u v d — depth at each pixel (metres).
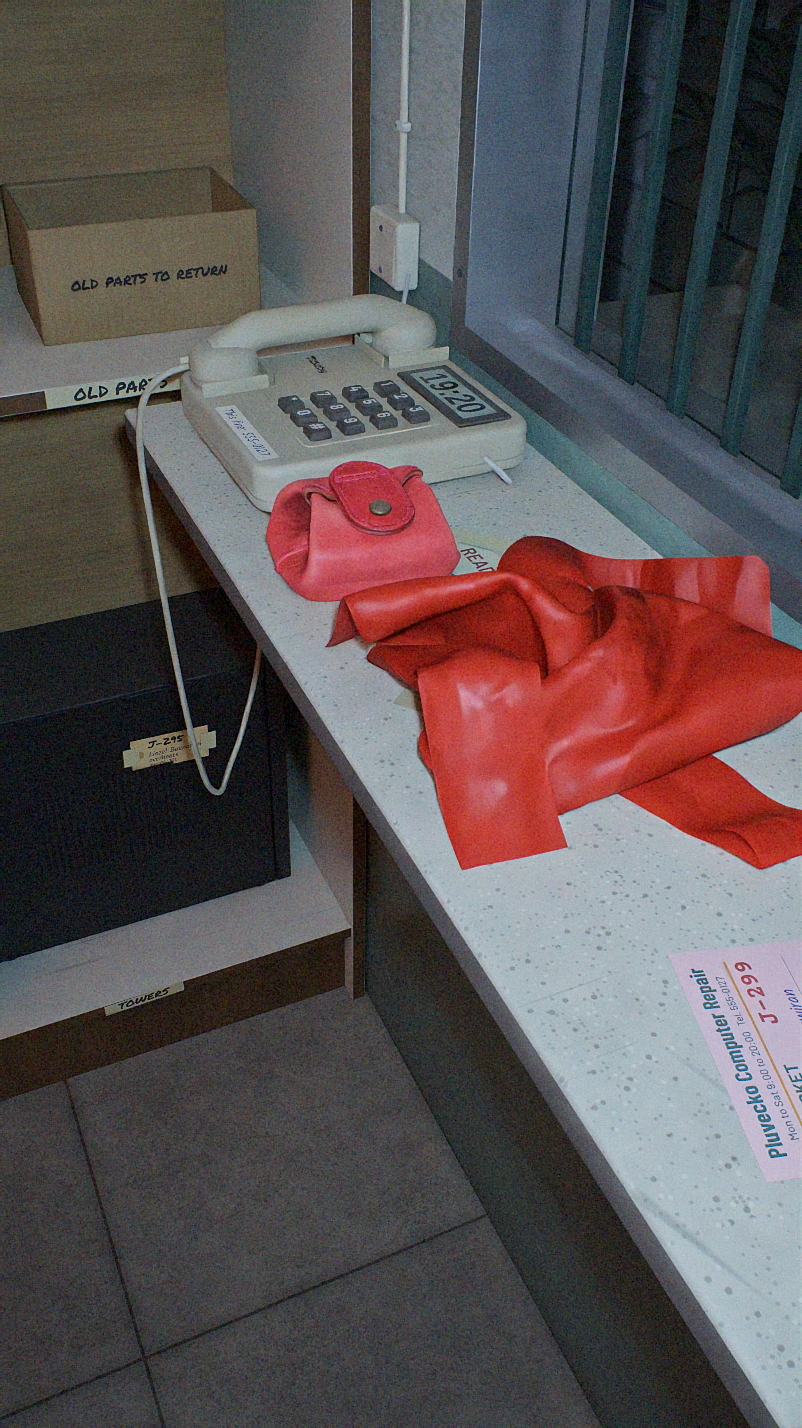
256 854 1.589
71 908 1.510
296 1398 1.265
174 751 1.439
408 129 0.964
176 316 1.132
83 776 1.405
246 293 1.144
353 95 0.998
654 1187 0.435
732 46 0.719
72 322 1.099
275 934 1.572
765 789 0.604
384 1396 1.268
